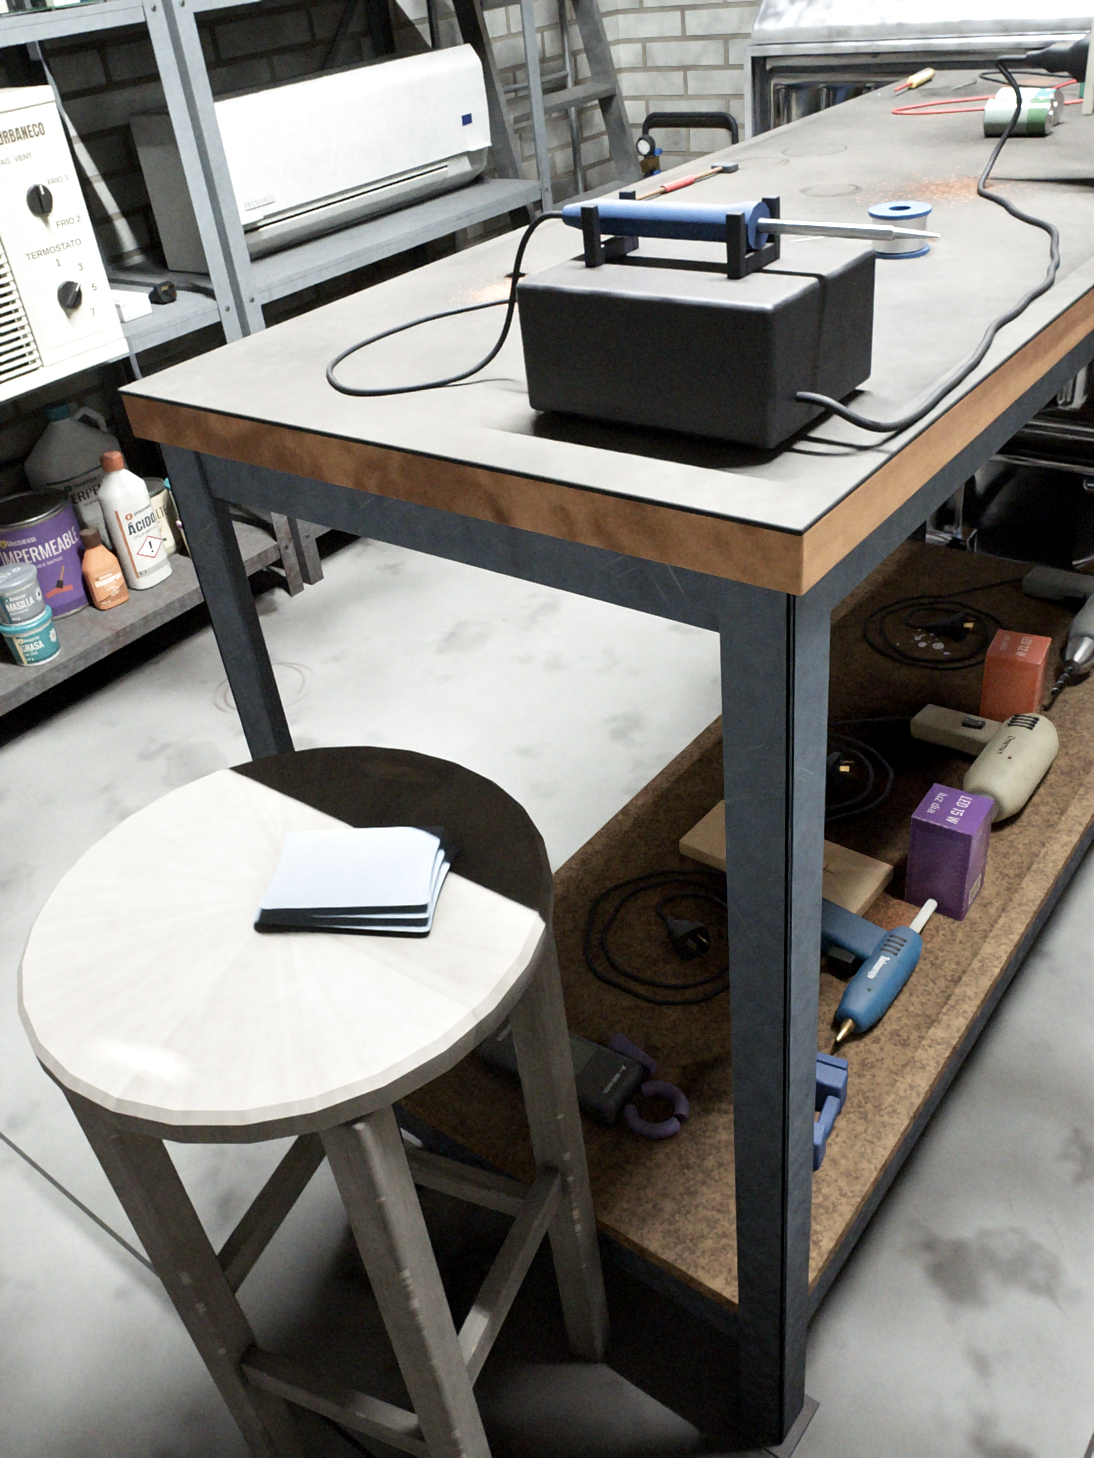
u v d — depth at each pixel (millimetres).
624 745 1874
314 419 700
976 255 836
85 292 1796
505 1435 1044
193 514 834
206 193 2007
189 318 2052
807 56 1851
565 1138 903
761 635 574
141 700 2144
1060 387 807
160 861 762
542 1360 1095
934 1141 1239
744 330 548
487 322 825
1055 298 740
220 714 2077
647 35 3376
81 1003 665
